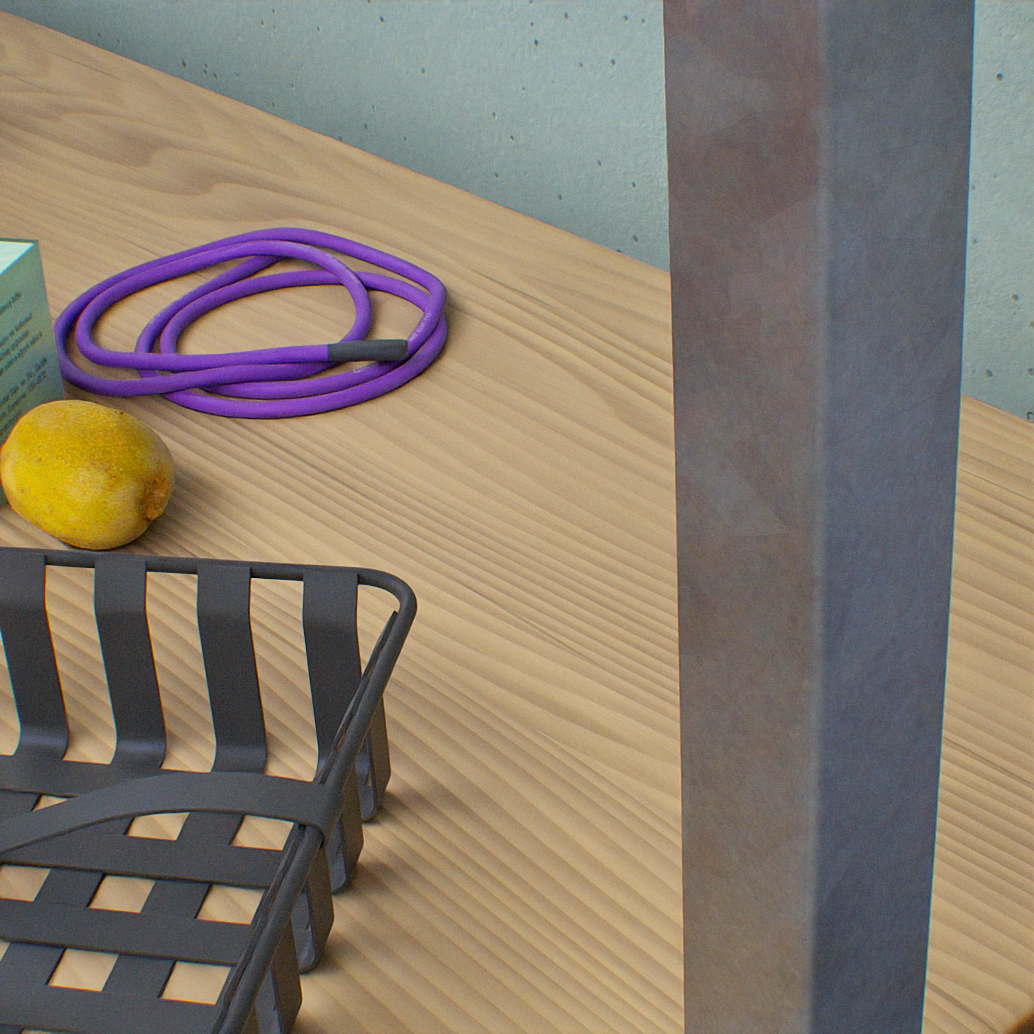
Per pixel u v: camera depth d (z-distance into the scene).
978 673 0.623
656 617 0.657
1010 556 0.674
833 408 0.288
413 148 1.005
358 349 0.789
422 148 0.999
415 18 0.967
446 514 0.715
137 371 0.817
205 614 0.585
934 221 0.288
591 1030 0.510
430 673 0.639
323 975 0.531
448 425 0.767
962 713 0.607
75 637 0.666
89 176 0.990
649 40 0.856
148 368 0.802
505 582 0.679
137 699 0.604
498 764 0.600
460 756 0.604
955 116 0.283
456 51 0.953
